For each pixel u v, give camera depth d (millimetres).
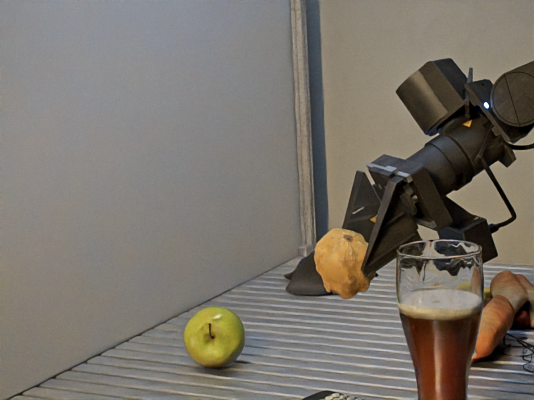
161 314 1609
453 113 1192
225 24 1746
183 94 1643
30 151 1341
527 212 1933
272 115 1897
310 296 1723
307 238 2011
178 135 1634
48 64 1365
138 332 1558
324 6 2042
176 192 1634
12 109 1310
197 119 1680
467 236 1193
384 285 1769
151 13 1561
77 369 1420
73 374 1399
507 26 1894
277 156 1918
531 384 1284
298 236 2002
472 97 1175
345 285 1166
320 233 2126
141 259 1559
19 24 1316
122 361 1442
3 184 1300
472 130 1193
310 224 1999
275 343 1485
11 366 1323
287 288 1742
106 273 1486
